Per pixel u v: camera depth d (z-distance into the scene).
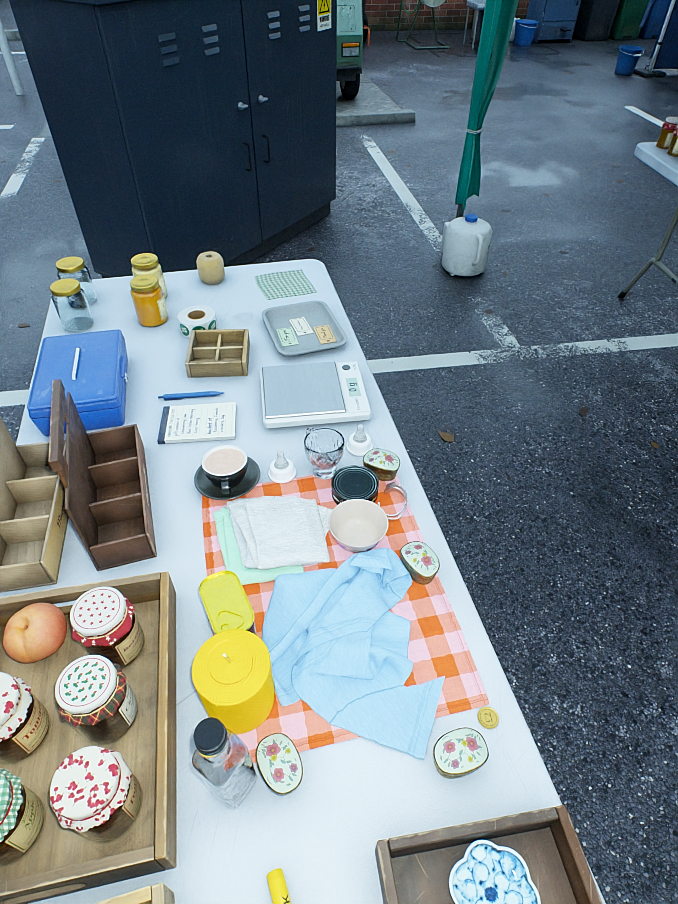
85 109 2.278
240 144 2.767
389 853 0.619
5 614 0.826
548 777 0.719
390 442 1.142
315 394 1.189
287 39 2.757
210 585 0.811
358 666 0.781
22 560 0.926
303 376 1.231
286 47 2.772
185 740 0.742
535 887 0.615
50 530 0.904
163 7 2.160
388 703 0.776
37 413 1.090
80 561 0.933
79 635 0.740
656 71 6.549
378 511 0.959
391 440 1.146
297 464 1.095
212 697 0.680
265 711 0.745
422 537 0.977
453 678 0.804
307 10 2.793
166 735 0.689
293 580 0.866
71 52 2.141
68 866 0.596
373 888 0.636
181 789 0.702
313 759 0.729
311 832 0.673
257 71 2.676
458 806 0.694
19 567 0.857
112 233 2.661
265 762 0.683
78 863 0.643
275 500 0.998
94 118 2.280
